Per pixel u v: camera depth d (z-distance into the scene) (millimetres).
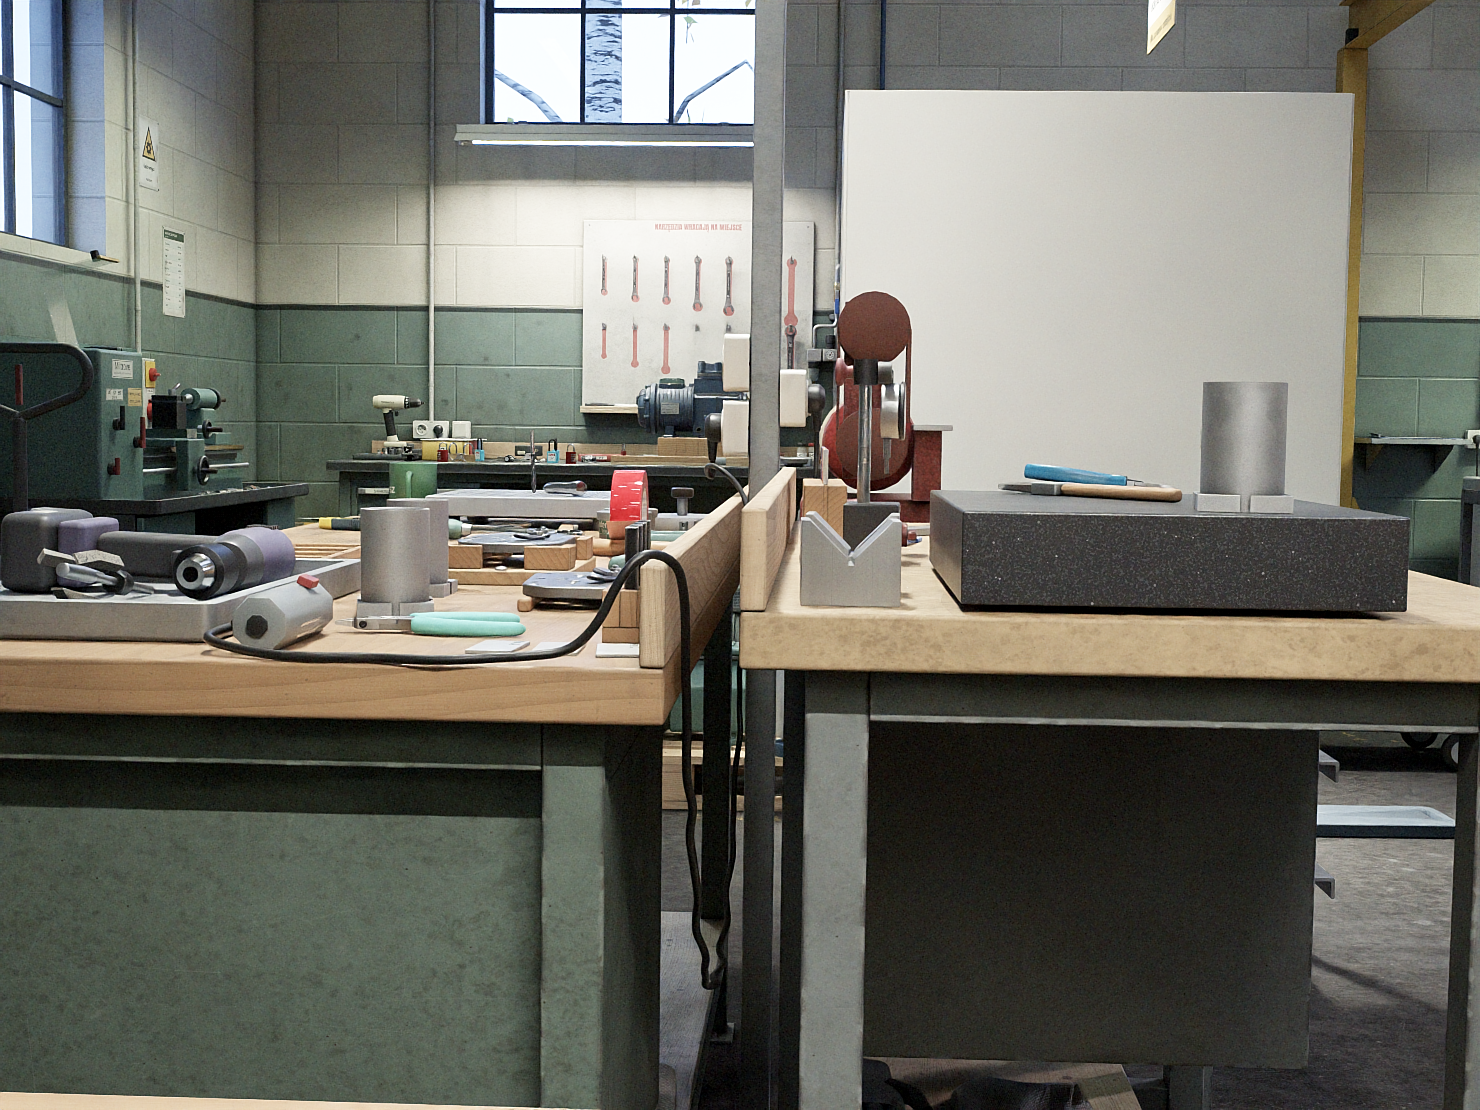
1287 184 3190
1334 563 1264
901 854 1896
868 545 1313
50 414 4988
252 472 7915
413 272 7884
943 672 1267
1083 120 3197
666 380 7486
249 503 6116
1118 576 1271
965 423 3243
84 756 1337
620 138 7434
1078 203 3207
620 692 1277
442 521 1771
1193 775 1877
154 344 6739
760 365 2456
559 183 7830
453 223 7862
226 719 1331
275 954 1390
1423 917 3981
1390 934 3843
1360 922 3933
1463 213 7678
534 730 1322
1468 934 1309
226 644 1305
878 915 1902
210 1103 348
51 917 1396
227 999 1394
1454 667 1251
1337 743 6181
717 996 2863
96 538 1729
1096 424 3233
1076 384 3229
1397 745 6158
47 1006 1401
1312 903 1881
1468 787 1314
